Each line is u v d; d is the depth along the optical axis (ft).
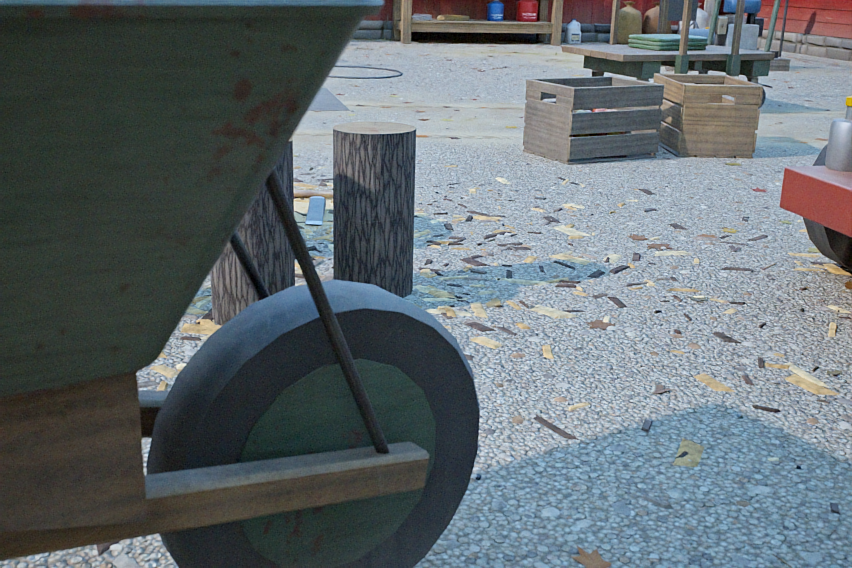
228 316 6.586
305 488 3.140
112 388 2.481
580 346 6.448
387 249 7.099
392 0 34.026
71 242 2.016
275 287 6.576
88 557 4.022
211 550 3.282
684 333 6.734
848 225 6.764
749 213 10.235
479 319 6.899
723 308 7.265
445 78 22.336
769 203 10.717
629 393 5.742
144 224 2.079
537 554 4.126
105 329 2.218
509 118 16.462
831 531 4.358
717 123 13.196
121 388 2.494
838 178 7.066
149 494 2.779
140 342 2.299
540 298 7.379
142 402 3.447
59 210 1.951
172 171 2.026
